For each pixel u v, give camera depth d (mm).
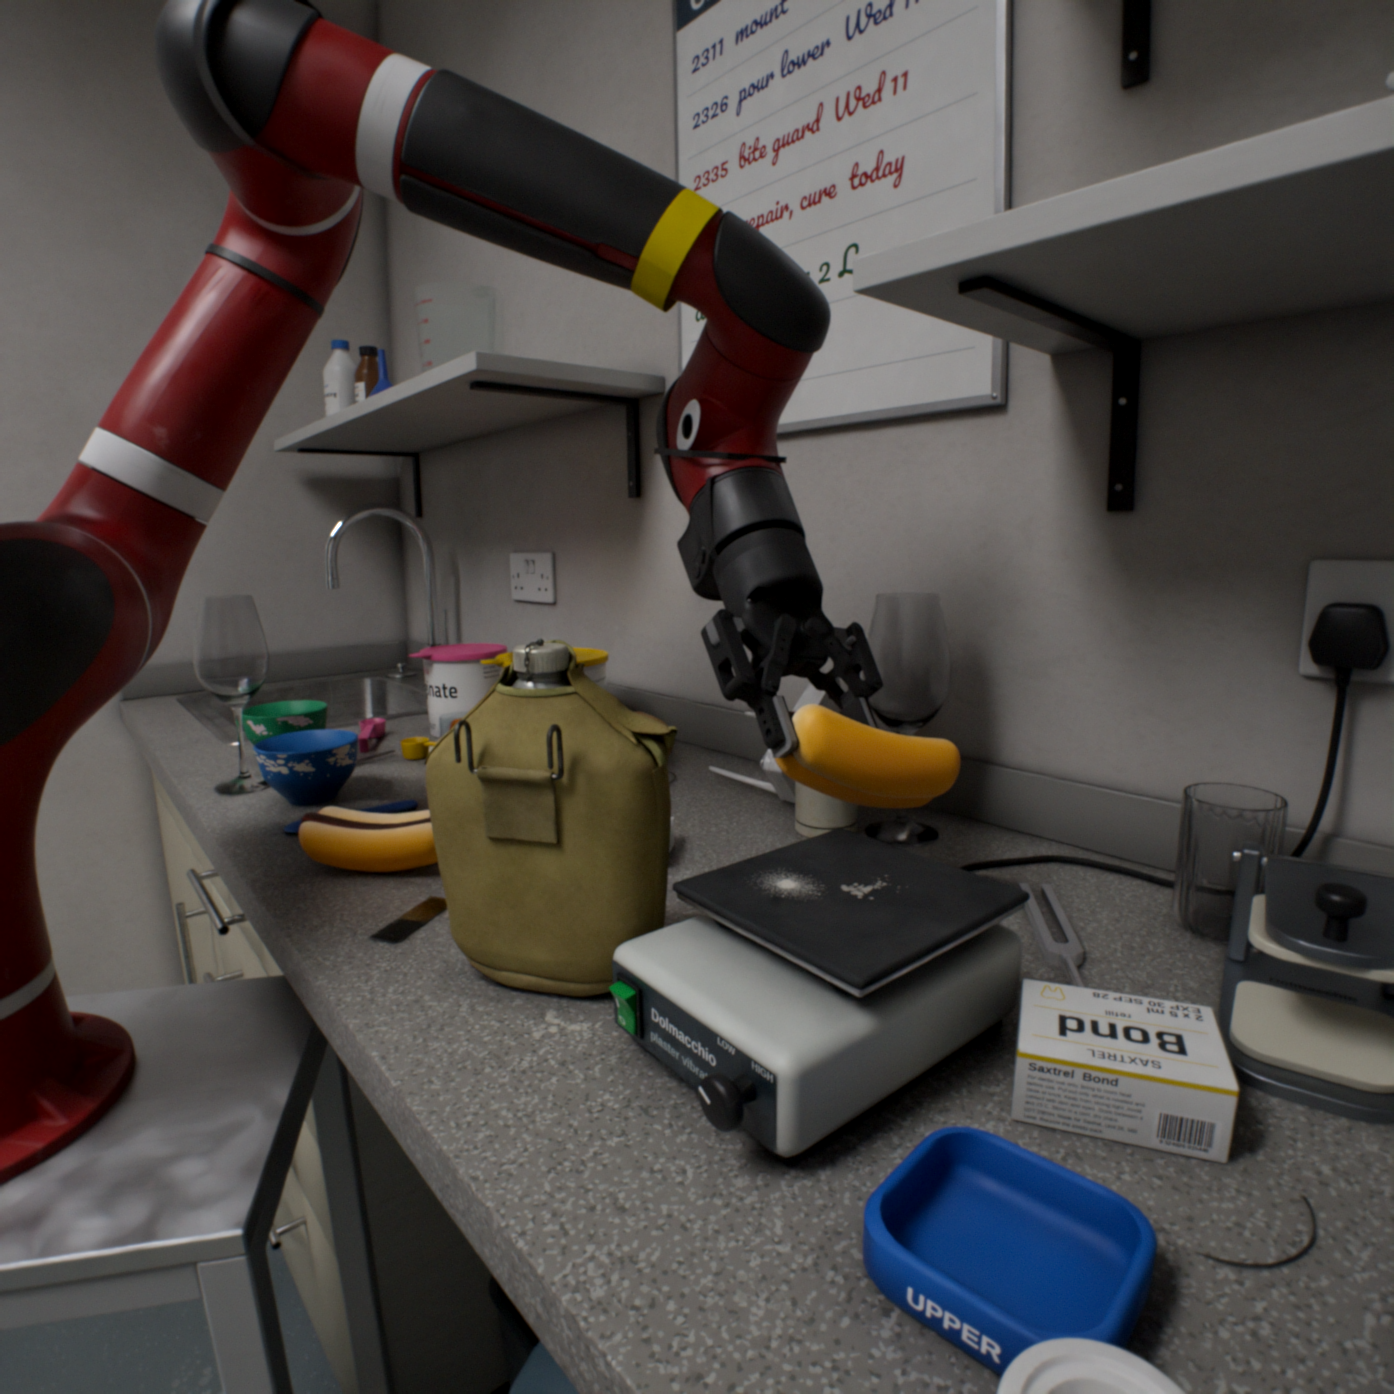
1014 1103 379
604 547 1247
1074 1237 306
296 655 1725
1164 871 666
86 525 588
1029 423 721
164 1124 493
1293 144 332
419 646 1824
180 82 489
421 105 491
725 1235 320
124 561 549
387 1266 834
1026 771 760
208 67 479
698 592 662
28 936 488
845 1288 294
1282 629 590
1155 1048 370
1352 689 560
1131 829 685
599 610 1278
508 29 1279
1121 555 675
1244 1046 410
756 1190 344
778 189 887
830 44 808
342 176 533
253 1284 420
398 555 1857
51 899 1482
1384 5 491
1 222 1312
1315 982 474
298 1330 1171
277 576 1690
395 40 1604
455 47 1418
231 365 636
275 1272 1272
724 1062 369
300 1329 1173
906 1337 273
